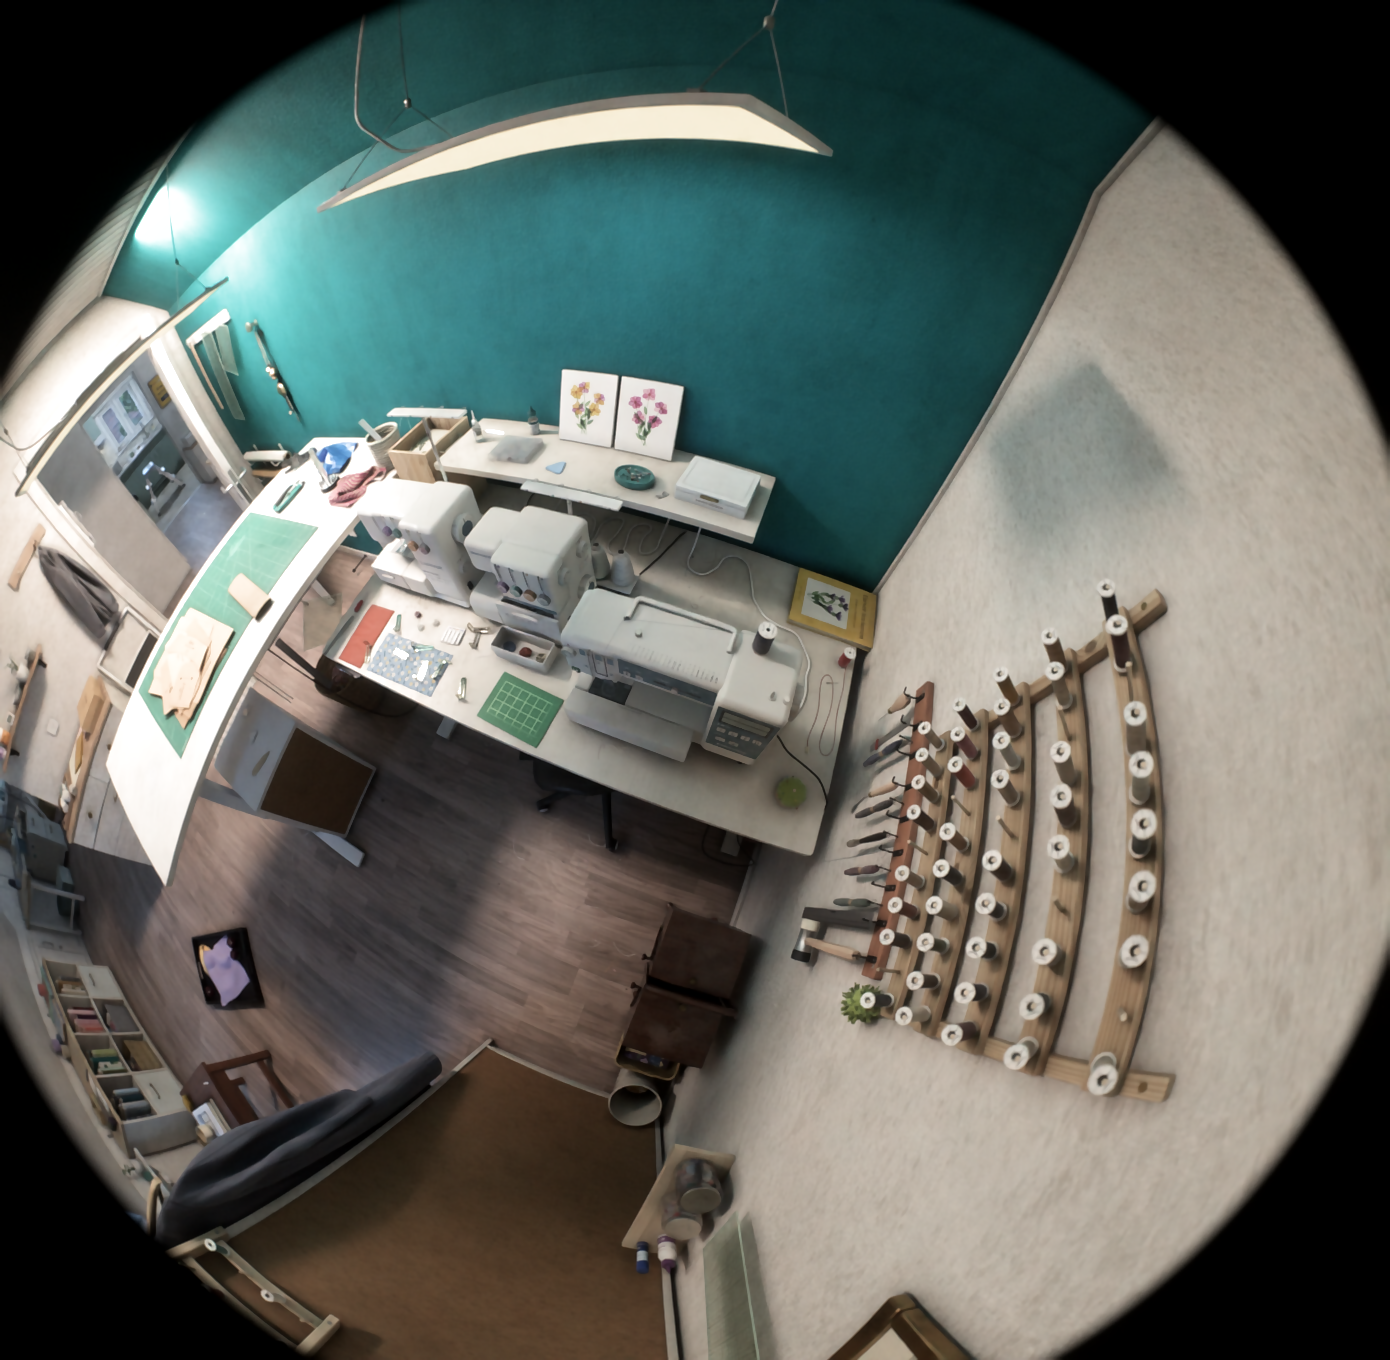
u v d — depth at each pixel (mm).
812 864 999
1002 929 300
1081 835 251
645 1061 1216
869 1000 389
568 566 900
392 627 1036
